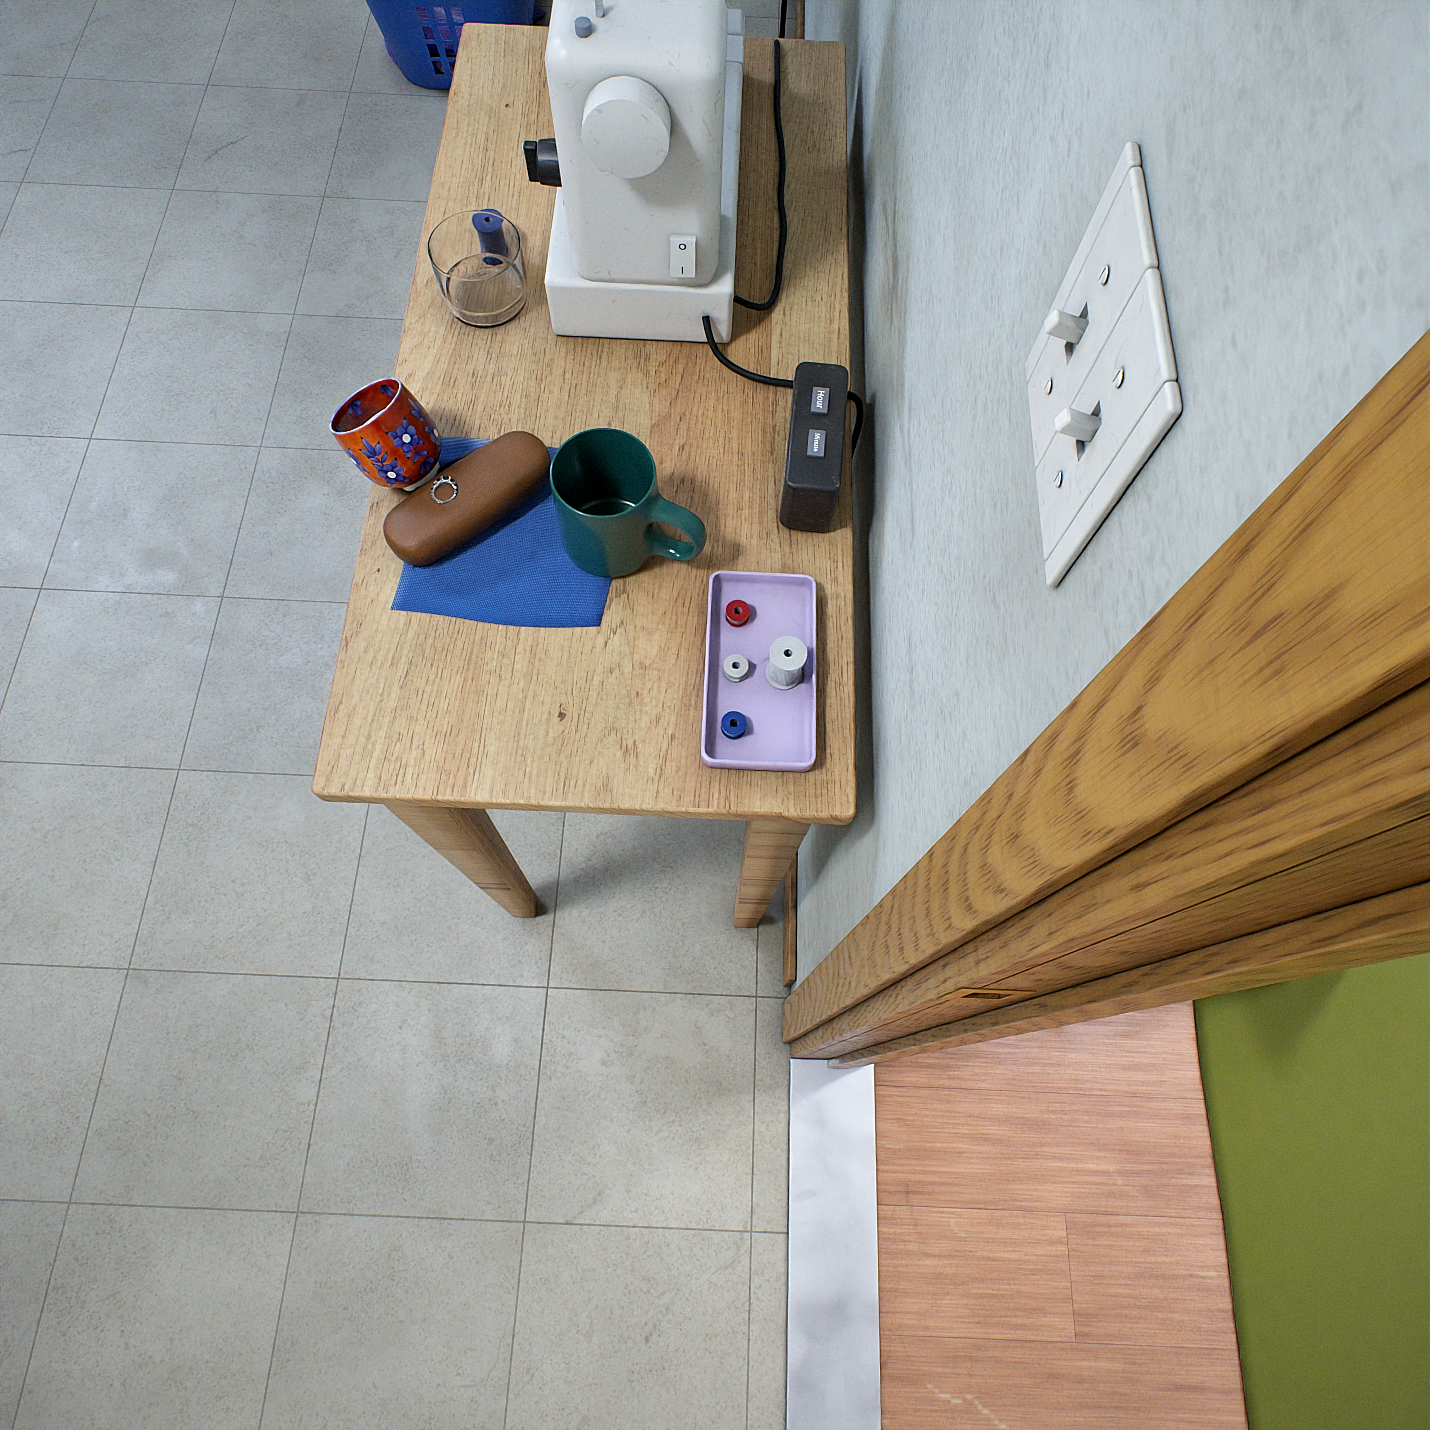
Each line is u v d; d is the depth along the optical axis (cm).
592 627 83.3
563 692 81.0
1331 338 23.2
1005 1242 133.6
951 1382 127.5
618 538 78.5
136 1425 123.9
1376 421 19.7
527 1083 139.7
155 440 178.3
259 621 165.4
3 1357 126.2
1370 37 22.3
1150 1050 143.3
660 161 73.4
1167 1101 140.7
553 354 93.9
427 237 98.9
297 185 202.0
